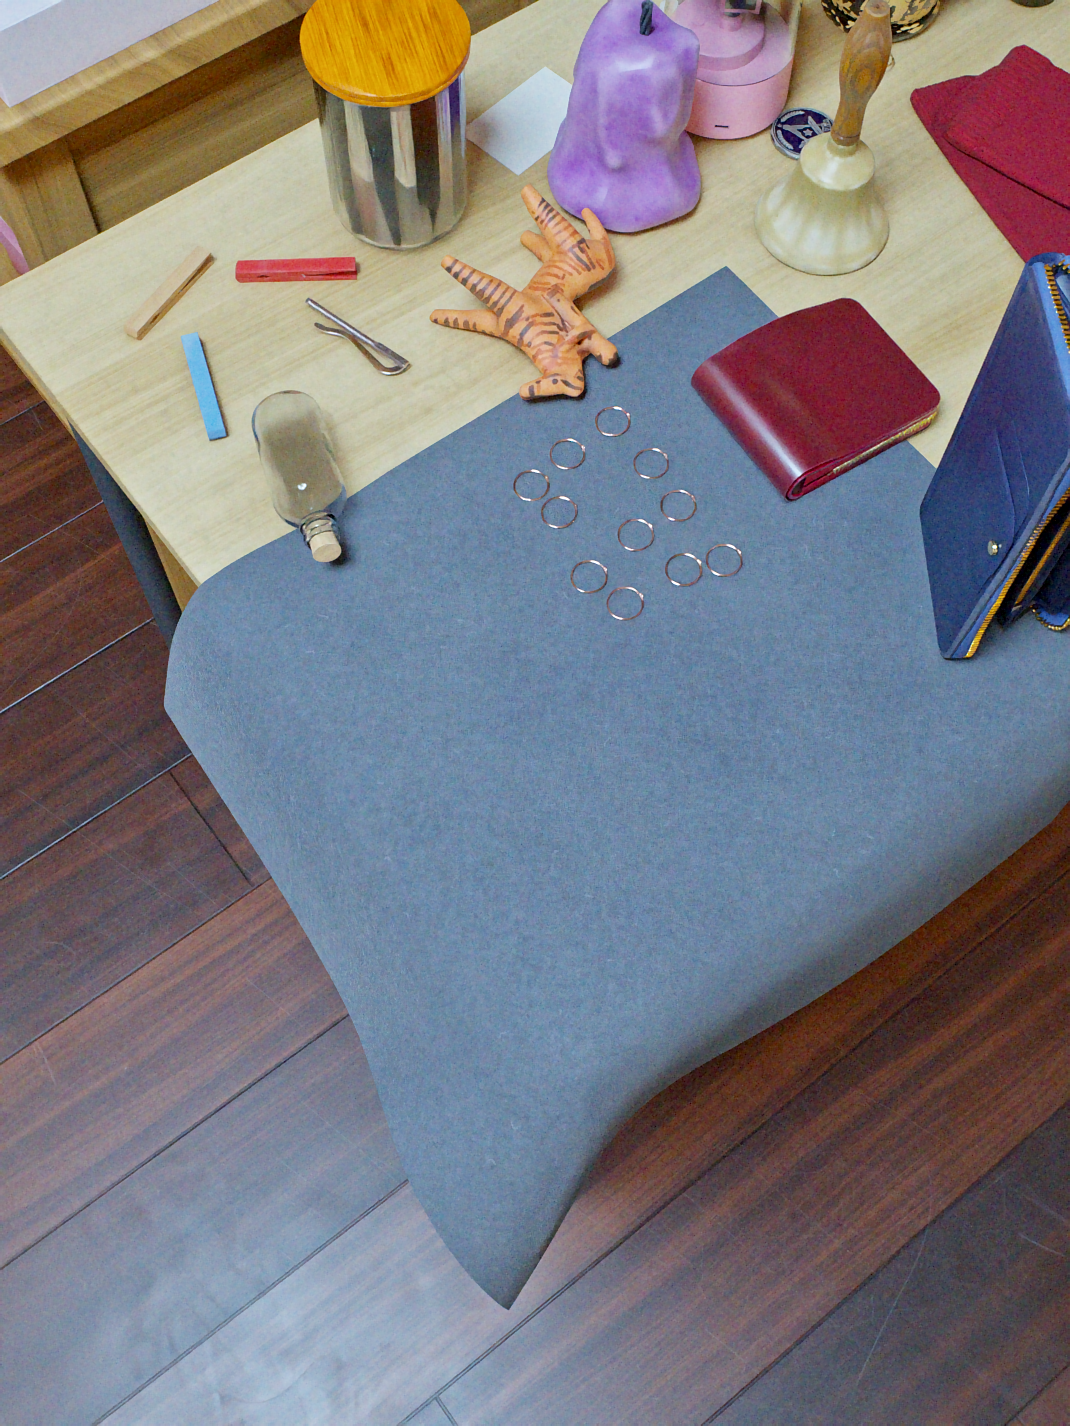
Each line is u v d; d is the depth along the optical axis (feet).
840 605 2.656
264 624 2.616
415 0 2.693
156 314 2.894
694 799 2.492
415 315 2.930
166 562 4.503
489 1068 2.362
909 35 3.248
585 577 2.671
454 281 2.967
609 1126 2.432
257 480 2.762
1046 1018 4.758
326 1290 4.382
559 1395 4.275
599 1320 4.360
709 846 2.447
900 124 3.165
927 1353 4.338
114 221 3.401
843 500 2.749
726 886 2.414
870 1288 4.410
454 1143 2.375
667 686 2.584
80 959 4.787
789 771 2.512
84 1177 4.505
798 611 2.649
